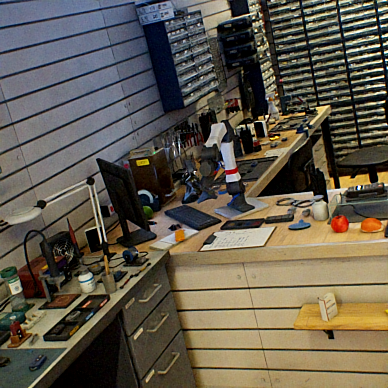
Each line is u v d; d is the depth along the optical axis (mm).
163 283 2881
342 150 6186
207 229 3188
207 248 2927
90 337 2342
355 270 2694
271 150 4402
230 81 5403
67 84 3387
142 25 4161
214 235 3045
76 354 2263
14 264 2908
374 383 2834
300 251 2721
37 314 2547
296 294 2835
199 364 3163
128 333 2602
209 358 3129
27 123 3078
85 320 2401
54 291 2744
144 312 2716
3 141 2923
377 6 5664
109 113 3712
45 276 2622
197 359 3158
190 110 4666
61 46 3377
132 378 2649
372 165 4615
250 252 2813
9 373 2177
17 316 2528
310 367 2930
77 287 2758
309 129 4798
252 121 5366
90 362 2708
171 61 4163
